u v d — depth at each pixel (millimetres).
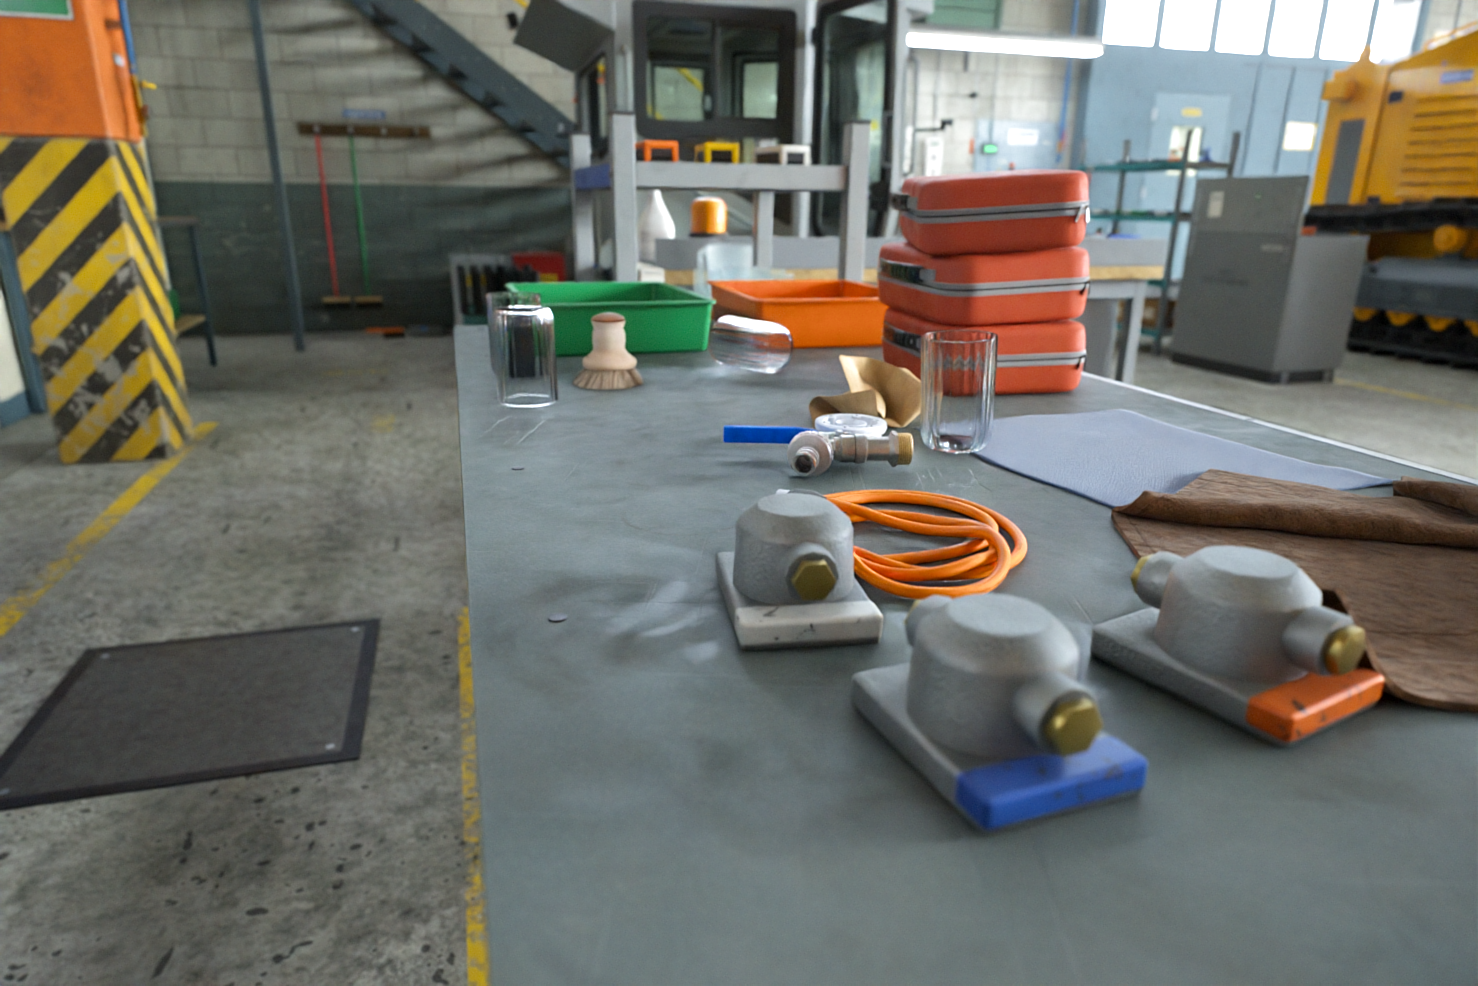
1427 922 290
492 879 303
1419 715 408
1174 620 422
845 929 284
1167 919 290
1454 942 282
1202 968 271
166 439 3847
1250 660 400
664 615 498
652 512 662
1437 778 363
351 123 7158
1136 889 302
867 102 8247
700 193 4324
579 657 451
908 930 284
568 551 587
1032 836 327
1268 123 9312
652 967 269
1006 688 338
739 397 1054
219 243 7148
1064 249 1054
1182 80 8897
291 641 2297
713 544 602
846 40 5006
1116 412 994
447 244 7614
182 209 7011
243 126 6962
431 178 7432
